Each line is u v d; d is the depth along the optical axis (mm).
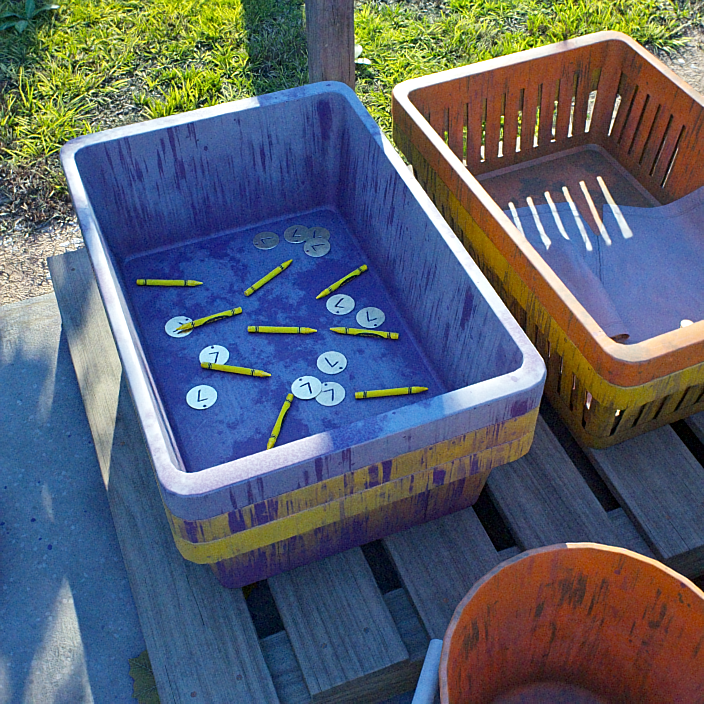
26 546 1269
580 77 1490
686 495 1175
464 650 961
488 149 1503
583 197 1494
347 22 1430
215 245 1370
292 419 1155
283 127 1320
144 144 1261
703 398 1227
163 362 1220
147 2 2242
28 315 1559
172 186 1313
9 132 1895
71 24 2177
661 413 1207
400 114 1367
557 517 1156
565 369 1185
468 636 955
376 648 1047
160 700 1013
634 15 2166
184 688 1020
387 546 1134
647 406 1171
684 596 932
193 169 1309
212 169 1320
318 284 1312
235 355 1226
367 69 2030
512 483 1190
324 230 1386
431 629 1061
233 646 1051
